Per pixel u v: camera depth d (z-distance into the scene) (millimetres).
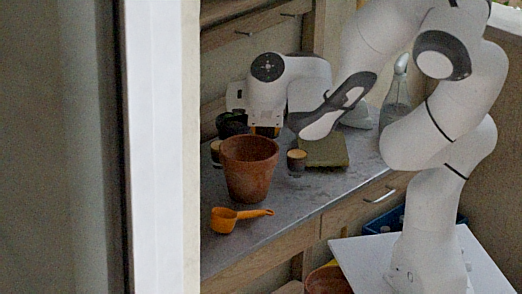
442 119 2303
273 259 2702
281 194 2775
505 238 3794
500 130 3658
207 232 2623
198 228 2233
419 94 3793
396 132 2371
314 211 2713
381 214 3884
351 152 2963
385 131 2397
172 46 1912
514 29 3497
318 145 2931
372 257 2647
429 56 2111
